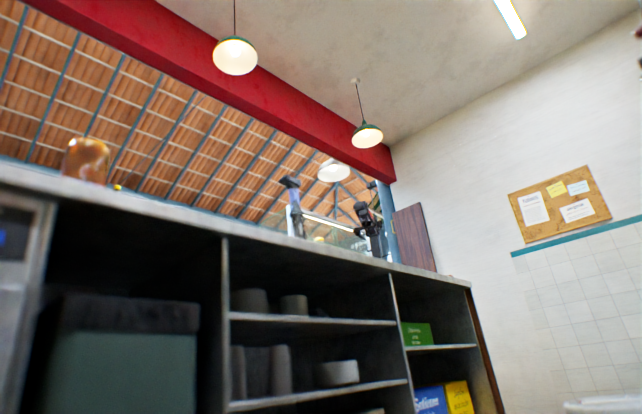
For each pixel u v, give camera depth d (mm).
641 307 2480
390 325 1659
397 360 1625
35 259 767
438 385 1974
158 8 2421
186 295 1210
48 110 11132
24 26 9620
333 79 3256
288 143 15925
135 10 2270
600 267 2685
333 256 1424
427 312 2477
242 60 2272
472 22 2855
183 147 14003
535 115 3259
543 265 2943
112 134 12648
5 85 10431
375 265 1612
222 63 2239
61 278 1323
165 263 1292
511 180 3276
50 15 1977
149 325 910
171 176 14812
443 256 3555
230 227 1110
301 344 2026
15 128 11314
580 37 3106
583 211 2831
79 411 749
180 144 13917
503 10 2725
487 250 3280
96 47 10650
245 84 2797
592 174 2858
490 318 3130
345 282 1831
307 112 3295
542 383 2767
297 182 1620
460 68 3292
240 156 15417
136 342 876
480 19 2837
